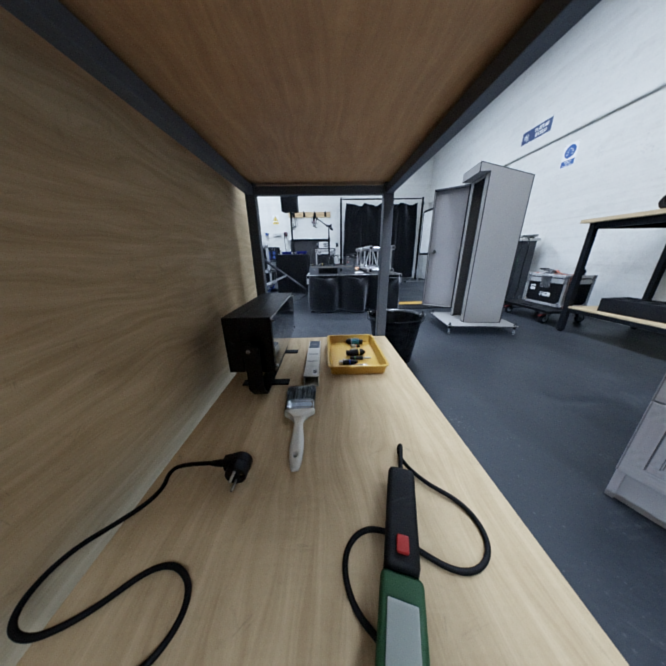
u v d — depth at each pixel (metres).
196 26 0.274
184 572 0.270
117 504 0.375
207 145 0.530
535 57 0.277
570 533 0.491
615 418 0.826
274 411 0.559
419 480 0.383
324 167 0.717
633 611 0.383
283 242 5.478
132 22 0.268
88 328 0.335
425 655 0.195
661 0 1.623
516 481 0.604
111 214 0.376
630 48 1.791
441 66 0.338
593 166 2.054
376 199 4.981
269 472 0.401
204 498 0.360
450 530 0.313
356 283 2.248
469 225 1.761
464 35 0.290
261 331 0.556
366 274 2.315
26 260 0.267
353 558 0.286
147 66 0.330
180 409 0.539
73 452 0.312
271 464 0.417
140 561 0.286
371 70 0.343
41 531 0.276
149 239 0.456
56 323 0.296
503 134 3.067
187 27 0.275
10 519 0.249
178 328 0.539
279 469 0.407
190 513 0.339
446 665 0.210
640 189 1.752
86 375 0.331
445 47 0.307
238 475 0.374
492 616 0.238
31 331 0.271
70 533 0.306
